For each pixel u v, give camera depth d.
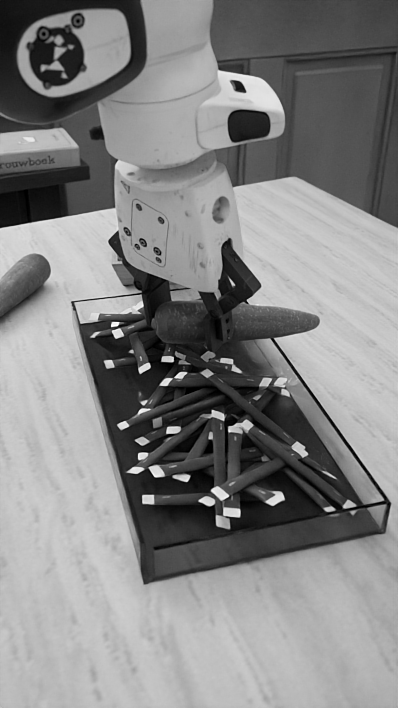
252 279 0.586
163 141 0.505
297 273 0.937
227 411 0.668
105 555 0.535
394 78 1.860
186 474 0.576
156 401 0.671
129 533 0.553
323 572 0.524
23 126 1.531
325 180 1.926
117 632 0.479
